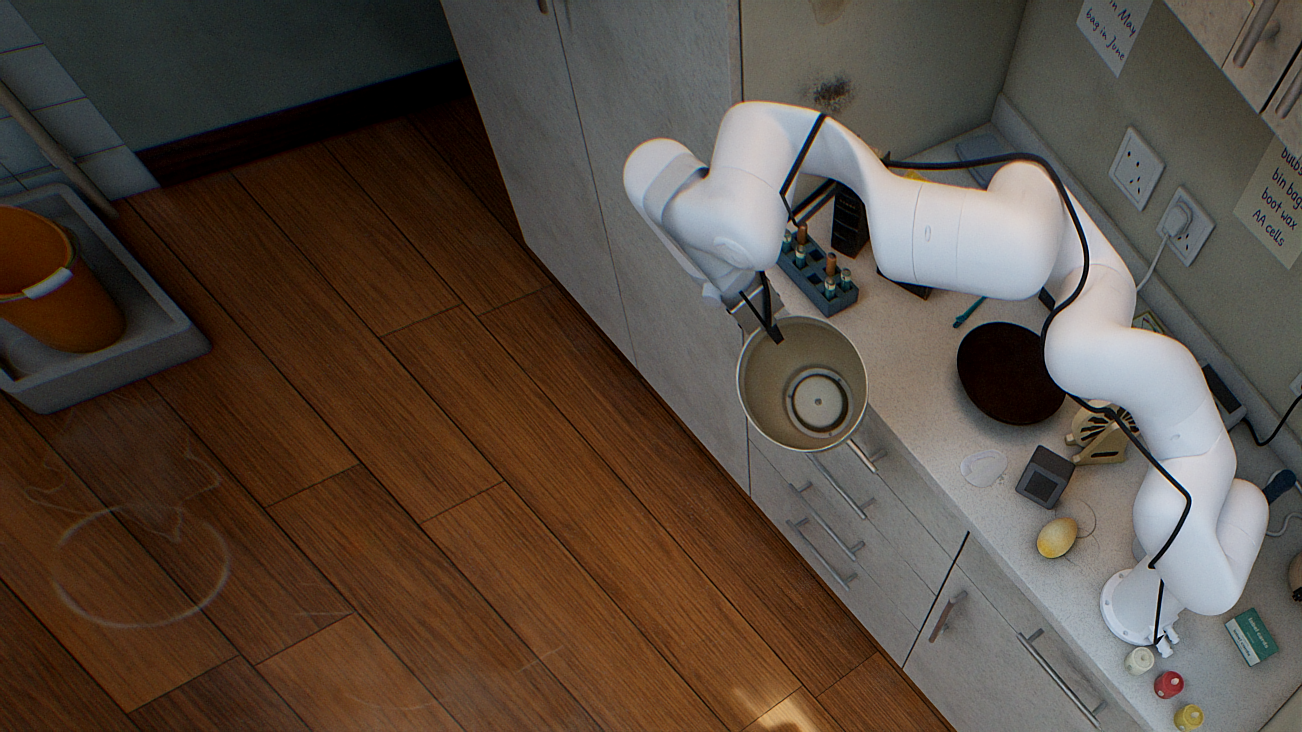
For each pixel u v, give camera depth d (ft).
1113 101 4.012
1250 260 4.036
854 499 4.868
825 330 3.239
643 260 4.821
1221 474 2.849
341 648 5.312
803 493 5.379
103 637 4.922
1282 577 4.421
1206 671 4.105
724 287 2.698
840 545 5.128
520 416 6.055
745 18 3.019
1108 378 2.531
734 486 6.462
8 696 4.710
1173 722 3.967
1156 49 3.709
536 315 6.285
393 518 5.604
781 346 3.326
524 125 4.795
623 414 6.315
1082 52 3.964
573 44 3.835
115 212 5.483
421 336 5.966
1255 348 4.331
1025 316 4.293
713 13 3.006
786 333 3.266
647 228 4.515
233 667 5.097
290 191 5.919
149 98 5.252
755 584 6.320
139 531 5.113
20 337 5.086
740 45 3.111
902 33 3.608
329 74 5.820
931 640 5.059
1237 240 4.018
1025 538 3.953
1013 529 3.944
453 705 5.440
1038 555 3.953
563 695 5.676
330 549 5.433
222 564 5.213
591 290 5.762
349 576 5.430
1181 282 4.393
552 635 5.750
